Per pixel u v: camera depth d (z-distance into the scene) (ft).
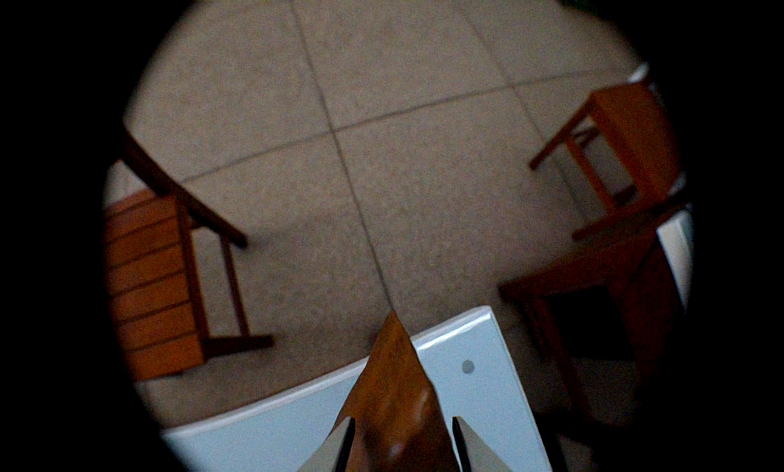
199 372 2.786
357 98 4.040
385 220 3.525
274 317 3.055
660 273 1.434
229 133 3.671
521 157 4.033
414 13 4.767
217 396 2.740
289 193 3.501
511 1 5.268
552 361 3.213
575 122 2.979
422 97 4.167
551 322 2.654
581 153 3.138
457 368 0.775
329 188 3.576
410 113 4.053
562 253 3.647
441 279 3.376
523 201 3.815
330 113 3.916
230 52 4.116
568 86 4.645
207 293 3.043
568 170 4.068
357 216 3.503
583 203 3.924
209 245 3.204
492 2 5.161
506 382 0.776
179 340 1.578
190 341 1.586
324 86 4.052
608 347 2.134
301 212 3.444
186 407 2.655
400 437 0.306
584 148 4.244
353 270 3.300
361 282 3.268
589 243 3.564
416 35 4.581
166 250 1.729
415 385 0.323
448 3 4.973
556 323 2.656
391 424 0.332
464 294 3.351
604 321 2.122
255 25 4.345
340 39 4.382
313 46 4.284
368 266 3.332
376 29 4.533
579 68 4.858
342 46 4.336
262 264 3.210
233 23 4.333
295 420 0.694
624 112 2.582
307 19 4.475
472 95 4.287
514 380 0.779
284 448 0.670
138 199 1.804
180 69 3.947
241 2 4.527
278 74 4.049
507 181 3.882
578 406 2.474
